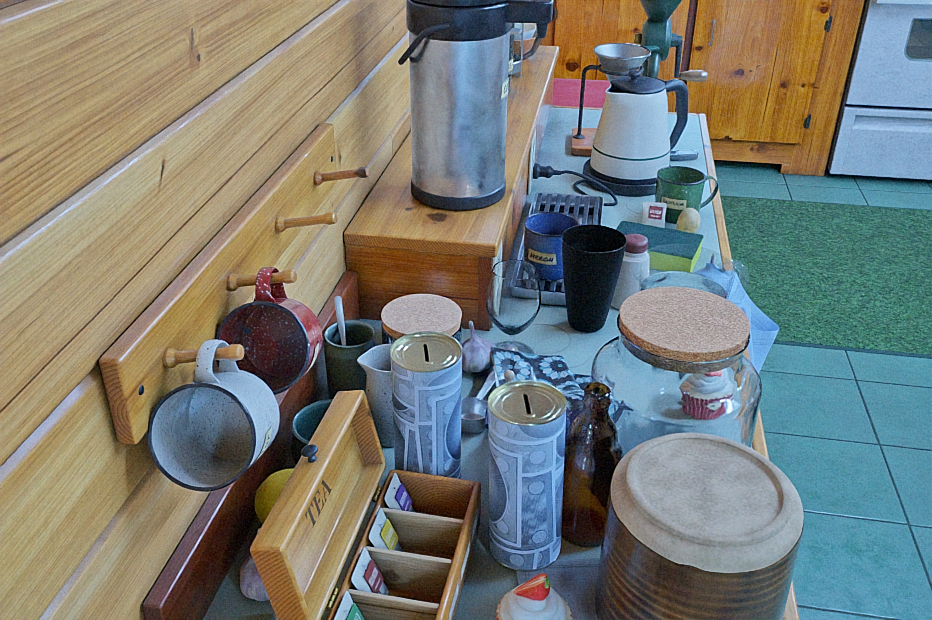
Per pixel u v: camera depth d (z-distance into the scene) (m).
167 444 0.746
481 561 0.930
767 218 3.796
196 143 0.798
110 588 0.724
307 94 1.075
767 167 4.310
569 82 3.893
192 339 0.781
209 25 0.804
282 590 0.755
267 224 0.931
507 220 1.344
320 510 0.858
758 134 4.148
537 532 0.892
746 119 4.123
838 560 2.148
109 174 0.670
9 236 0.562
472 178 1.310
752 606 0.754
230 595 0.891
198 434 0.795
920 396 2.721
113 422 0.696
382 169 1.467
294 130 1.042
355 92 1.281
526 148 1.563
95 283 0.659
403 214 1.321
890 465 2.446
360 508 0.902
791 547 0.749
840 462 2.454
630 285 1.349
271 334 0.901
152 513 0.782
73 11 0.605
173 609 0.796
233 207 0.890
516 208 1.552
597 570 0.917
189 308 0.770
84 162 0.632
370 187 1.402
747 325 0.927
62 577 0.654
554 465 0.865
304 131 1.076
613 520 0.792
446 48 1.215
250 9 0.889
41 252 0.592
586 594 0.890
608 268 1.243
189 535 0.843
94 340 0.665
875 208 3.890
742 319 0.938
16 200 0.564
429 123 1.279
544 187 1.783
